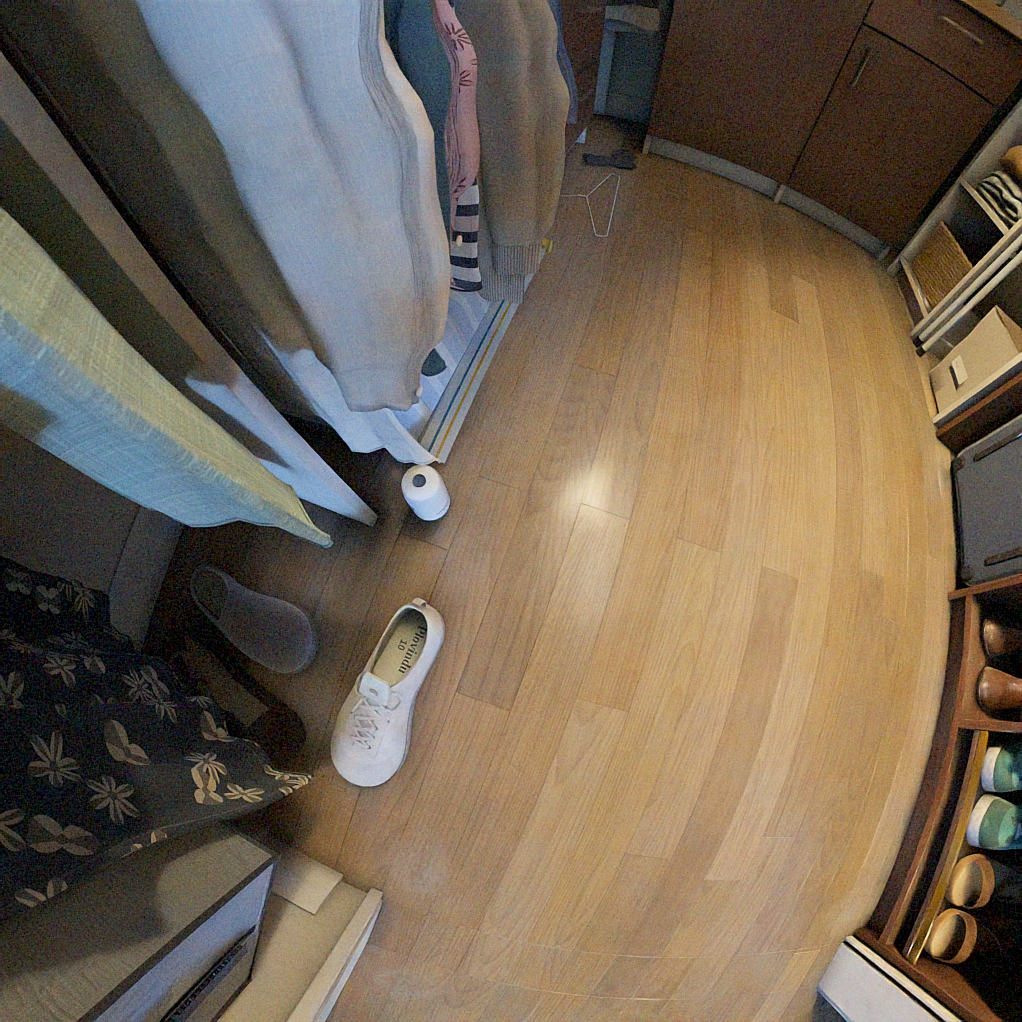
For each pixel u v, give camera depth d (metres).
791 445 0.680
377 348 0.248
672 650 0.571
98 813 0.108
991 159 0.352
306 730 0.531
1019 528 0.405
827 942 0.343
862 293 0.857
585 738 0.533
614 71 0.979
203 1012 0.100
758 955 0.360
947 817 0.345
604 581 0.606
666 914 0.421
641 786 0.506
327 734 0.531
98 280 0.147
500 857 0.471
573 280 0.802
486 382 0.716
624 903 0.435
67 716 0.137
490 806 0.500
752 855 0.447
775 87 0.602
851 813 0.448
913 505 0.640
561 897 0.444
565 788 0.509
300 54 0.076
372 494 0.651
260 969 0.202
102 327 0.080
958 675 0.475
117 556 0.492
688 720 0.536
